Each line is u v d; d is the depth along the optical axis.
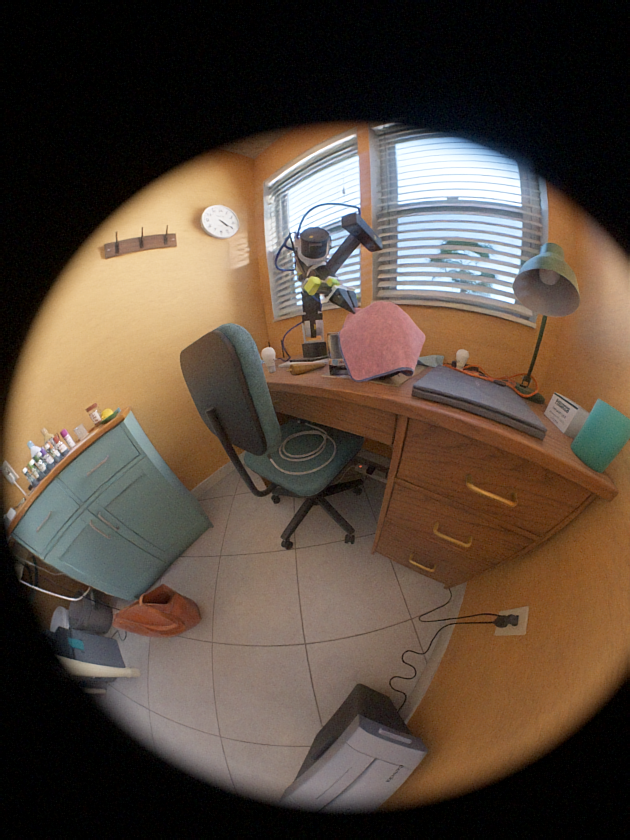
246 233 0.427
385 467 1.228
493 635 0.248
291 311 0.854
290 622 0.536
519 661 0.130
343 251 0.191
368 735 0.103
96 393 0.289
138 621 0.240
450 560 0.458
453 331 0.530
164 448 0.729
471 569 0.426
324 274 0.231
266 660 0.402
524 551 0.274
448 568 0.492
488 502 0.275
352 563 0.743
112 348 0.279
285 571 0.706
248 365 0.213
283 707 0.262
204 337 0.187
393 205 0.262
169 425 0.719
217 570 0.668
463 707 0.134
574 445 0.156
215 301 0.607
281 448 0.639
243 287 0.682
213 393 0.282
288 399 0.415
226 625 0.480
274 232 0.463
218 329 0.184
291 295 0.783
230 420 0.312
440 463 0.293
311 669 0.396
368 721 0.145
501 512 0.267
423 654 0.422
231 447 0.391
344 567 0.729
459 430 0.225
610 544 0.088
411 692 0.311
